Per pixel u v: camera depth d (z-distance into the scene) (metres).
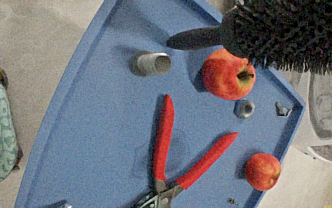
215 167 0.324
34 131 0.883
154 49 0.239
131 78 0.234
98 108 0.225
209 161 0.288
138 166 0.262
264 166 0.312
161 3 0.229
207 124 0.297
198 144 0.298
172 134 0.274
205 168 0.287
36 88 0.852
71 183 0.228
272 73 0.309
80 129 0.221
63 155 0.218
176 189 0.277
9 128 0.637
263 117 0.351
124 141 0.247
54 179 0.218
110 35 0.213
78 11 0.859
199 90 0.278
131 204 0.270
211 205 0.343
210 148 0.310
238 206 0.381
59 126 0.210
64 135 0.214
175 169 0.289
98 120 0.228
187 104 0.275
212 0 1.146
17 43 0.771
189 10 0.245
